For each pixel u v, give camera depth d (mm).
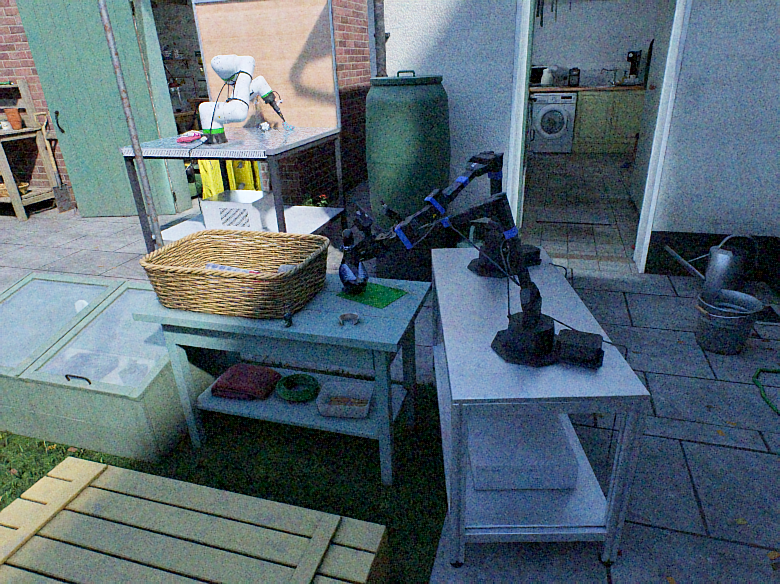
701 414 2100
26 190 5376
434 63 3271
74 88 4748
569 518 1472
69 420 1991
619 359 1385
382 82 2915
